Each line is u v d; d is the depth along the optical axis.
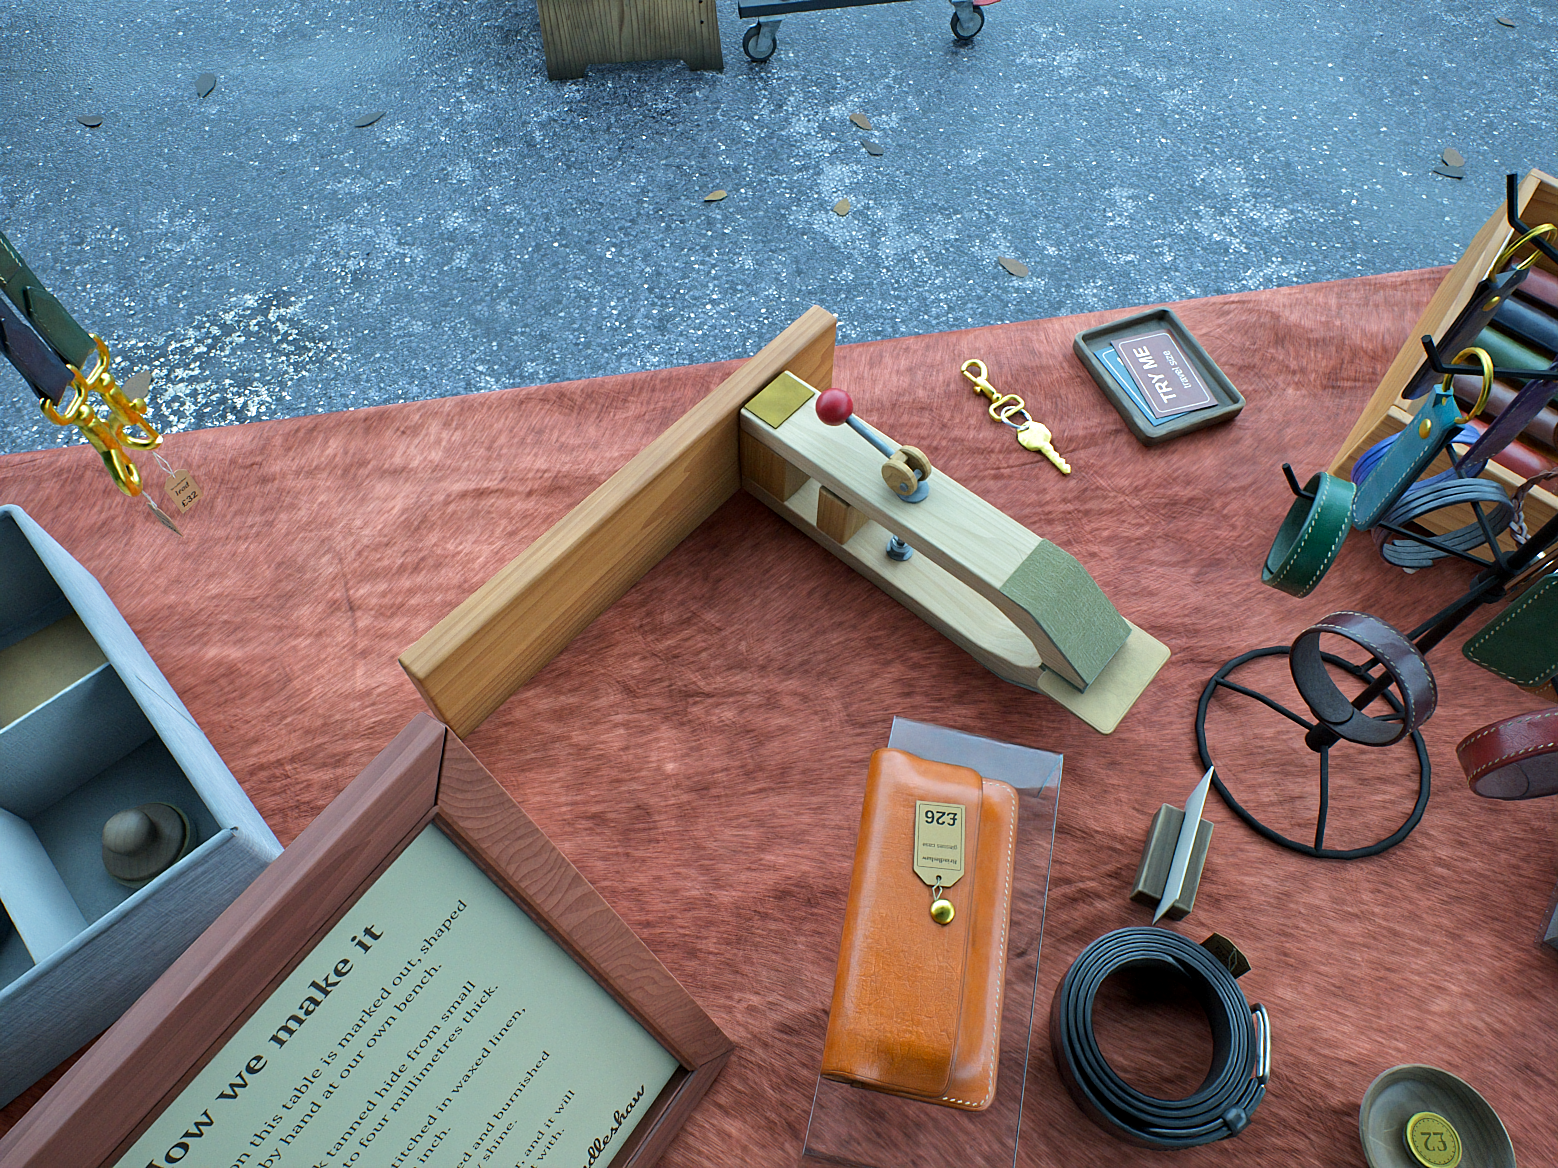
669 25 2.219
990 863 0.566
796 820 0.676
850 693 0.722
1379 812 0.679
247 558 0.780
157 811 0.656
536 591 0.664
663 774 0.693
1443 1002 0.619
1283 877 0.657
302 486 0.813
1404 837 0.665
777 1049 0.607
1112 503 0.804
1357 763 0.696
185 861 0.566
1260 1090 0.559
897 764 0.578
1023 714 0.714
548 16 2.176
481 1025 0.455
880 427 0.843
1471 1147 0.574
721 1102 0.593
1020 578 0.659
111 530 0.793
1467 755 0.494
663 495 0.720
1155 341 0.881
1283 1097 0.593
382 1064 0.420
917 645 0.741
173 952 0.608
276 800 0.684
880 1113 0.590
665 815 0.678
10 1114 0.590
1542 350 0.831
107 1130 0.333
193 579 0.770
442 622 0.638
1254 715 0.714
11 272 0.541
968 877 0.543
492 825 0.419
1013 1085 0.597
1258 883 0.655
